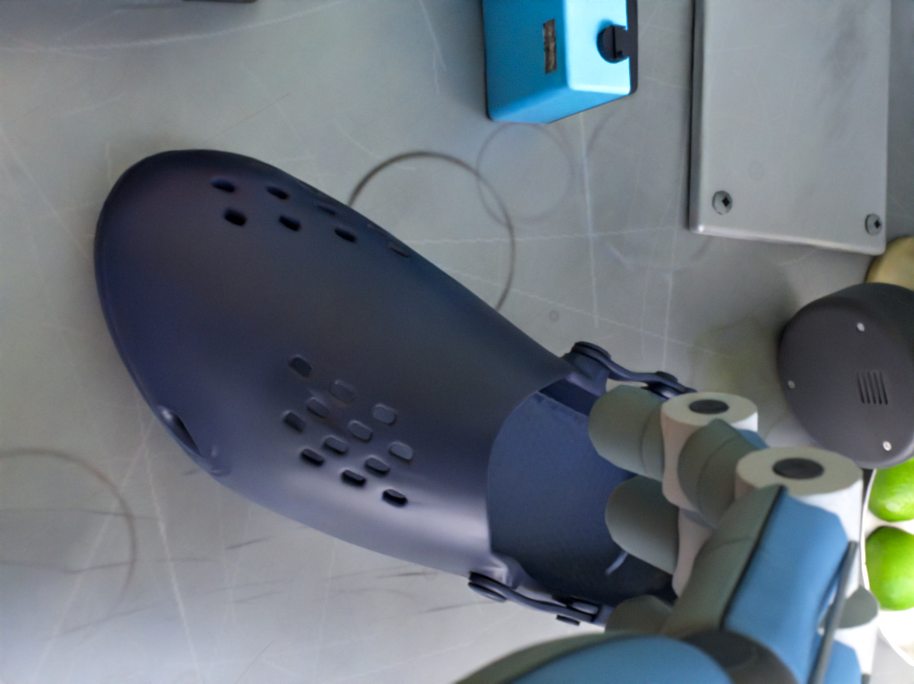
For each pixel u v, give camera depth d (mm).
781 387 526
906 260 553
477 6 444
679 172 496
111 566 369
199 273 330
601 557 439
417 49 430
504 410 339
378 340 335
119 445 371
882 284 487
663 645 158
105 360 369
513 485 421
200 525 384
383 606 419
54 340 361
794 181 519
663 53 493
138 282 331
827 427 505
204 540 385
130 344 337
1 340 353
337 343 333
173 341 330
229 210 337
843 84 536
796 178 519
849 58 539
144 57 377
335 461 334
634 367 481
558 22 395
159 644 376
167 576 378
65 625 361
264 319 330
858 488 219
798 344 505
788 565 196
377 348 334
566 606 378
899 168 571
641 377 389
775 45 514
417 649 426
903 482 534
